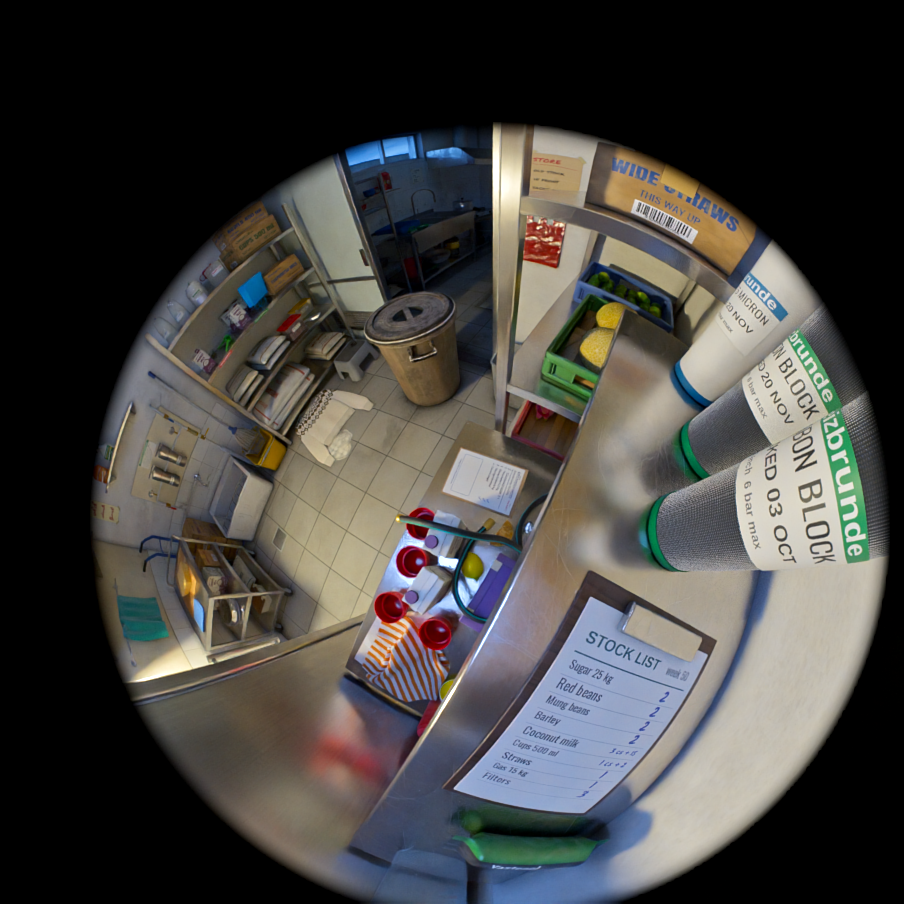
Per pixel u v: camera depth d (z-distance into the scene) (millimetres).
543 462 777
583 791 131
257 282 546
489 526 723
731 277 107
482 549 739
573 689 151
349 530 1606
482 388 1760
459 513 754
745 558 83
